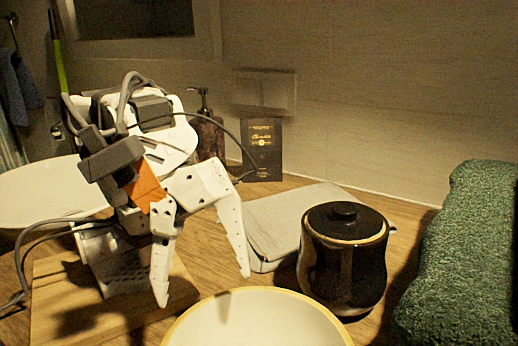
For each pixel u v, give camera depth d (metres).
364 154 0.625
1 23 1.306
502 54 0.458
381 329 0.356
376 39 0.544
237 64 0.720
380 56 0.550
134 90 0.303
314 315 0.301
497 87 0.474
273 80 0.671
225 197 0.276
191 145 0.295
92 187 0.994
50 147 1.438
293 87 0.652
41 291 0.403
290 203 0.591
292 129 0.698
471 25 0.466
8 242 0.833
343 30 0.569
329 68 0.607
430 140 0.550
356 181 0.654
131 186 0.260
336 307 0.347
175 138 0.288
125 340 0.356
